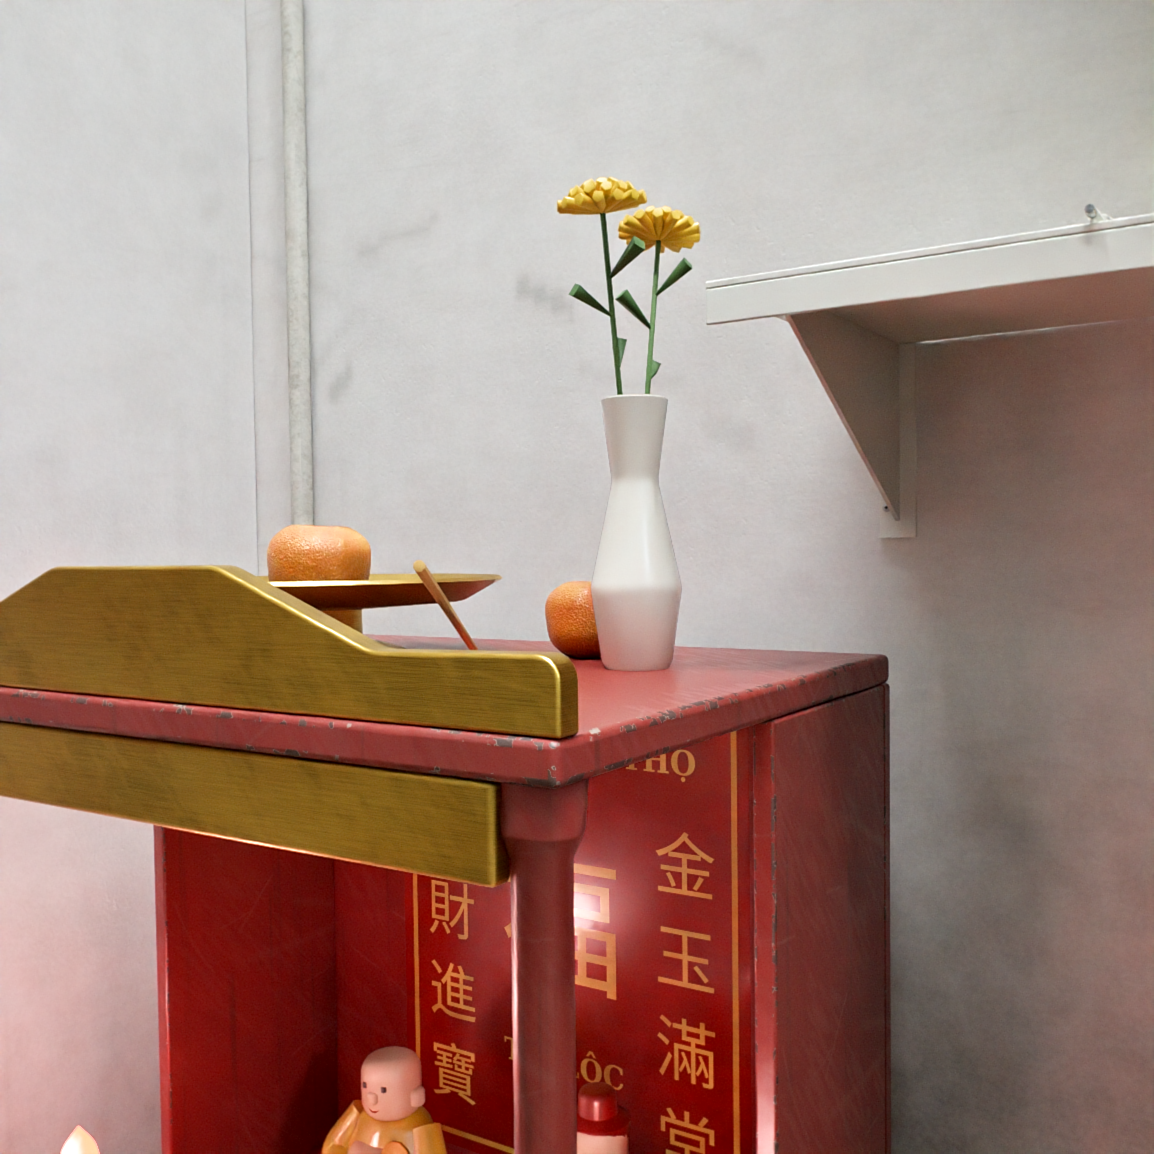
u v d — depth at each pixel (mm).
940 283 521
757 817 570
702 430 833
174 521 1010
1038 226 705
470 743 425
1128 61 674
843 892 647
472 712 426
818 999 616
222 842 867
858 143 763
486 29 925
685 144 833
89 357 940
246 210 1075
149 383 988
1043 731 713
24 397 893
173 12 1005
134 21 972
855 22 762
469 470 951
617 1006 817
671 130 838
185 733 512
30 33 895
